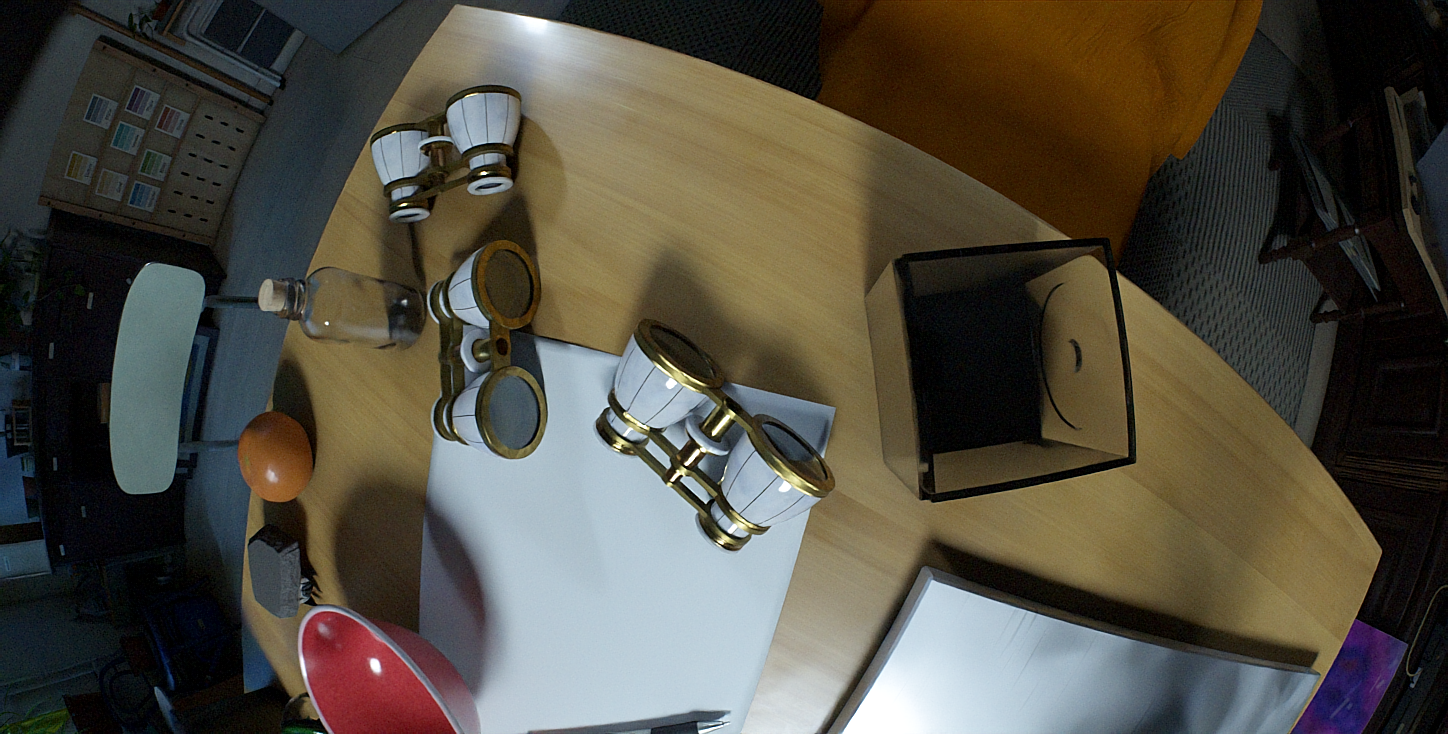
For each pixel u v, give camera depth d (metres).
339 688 0.212
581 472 0.237
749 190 0.229
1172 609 0.180
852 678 0.210
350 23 1.172
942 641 0.189
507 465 0.244
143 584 1.251
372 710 0.221
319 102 1.281
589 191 0.243
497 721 0.242
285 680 0.286
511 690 0.240
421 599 0.253
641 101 0.240
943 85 0.477
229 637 1.303
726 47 1.011
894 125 0.484
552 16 1.107
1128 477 0.191
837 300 0.220
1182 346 0.188
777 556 0.219
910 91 0.482
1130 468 0.191
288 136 1.308
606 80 0.245
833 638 0.213
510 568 0.242
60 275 0.562
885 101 0.481
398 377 0.260
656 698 0.226
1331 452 0.619
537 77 0.253
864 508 0.214
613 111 0.243
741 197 0.229
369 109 1.216
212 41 0.940
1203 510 0.180
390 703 0.231
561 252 0.244
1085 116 0.446
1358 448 0.521
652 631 0.227
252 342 1.281
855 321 0.218
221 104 1.111
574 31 0.251
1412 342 0.365
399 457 0.258
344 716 0.206
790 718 0.214
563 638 0.236
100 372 0.834
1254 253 0.765
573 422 0.238
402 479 0.257
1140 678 0.167
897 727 0.189
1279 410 0.736
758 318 0.226
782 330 0.224
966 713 0.184
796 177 0.225
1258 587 0.165
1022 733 0.177
